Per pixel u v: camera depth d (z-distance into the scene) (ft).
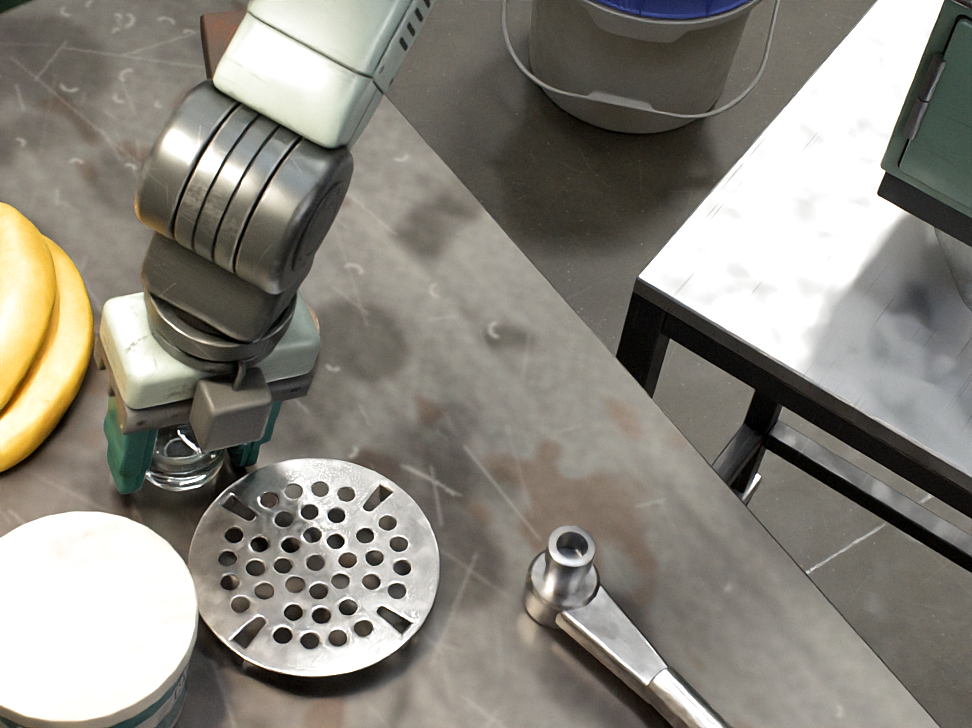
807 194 4.407
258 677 3.258
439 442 3.566
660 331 4.301
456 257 3.821
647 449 3.604
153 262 2.933
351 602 3.357
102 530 3.105
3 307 3.353
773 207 4.375
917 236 4.367
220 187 2.725
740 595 3.443
